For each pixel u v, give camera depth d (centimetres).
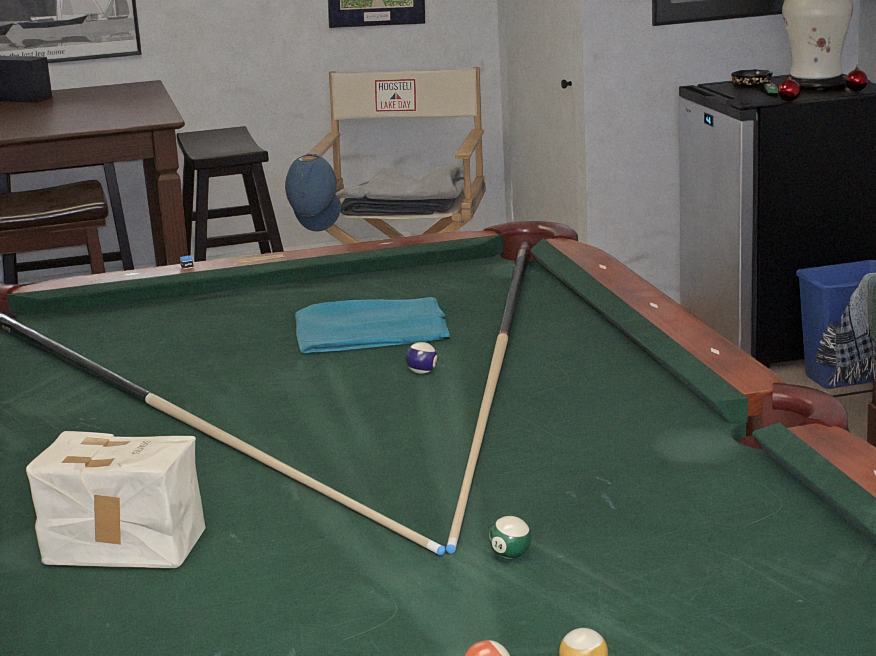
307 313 311.4
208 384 280.6
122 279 332.8
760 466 233.9
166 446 215.3
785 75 503.3
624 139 502.5
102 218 446.4
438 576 206.4
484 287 326.9
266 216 494.7
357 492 233.1
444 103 552.6
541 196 553.0
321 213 529.0
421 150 584.4
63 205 444.4
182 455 214.1
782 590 197.8
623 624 191.9
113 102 498.8
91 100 504.7
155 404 268.9
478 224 598.7
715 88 488.7
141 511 210.8
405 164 584.5
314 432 256.3
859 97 462.9
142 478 208.9
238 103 562.2
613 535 214.9
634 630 190.4
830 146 465.1
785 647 184.7
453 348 291.7
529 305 313.7
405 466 241.2
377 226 567.6
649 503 223.9
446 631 192.7
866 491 213.9
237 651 190.9
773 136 459.5
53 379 287.7
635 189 508.6
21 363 297.3
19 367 295.1
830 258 476.3
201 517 221.3
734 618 191.8
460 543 215.2
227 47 555.4
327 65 566.2
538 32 531.8
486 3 574.0
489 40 578.4
